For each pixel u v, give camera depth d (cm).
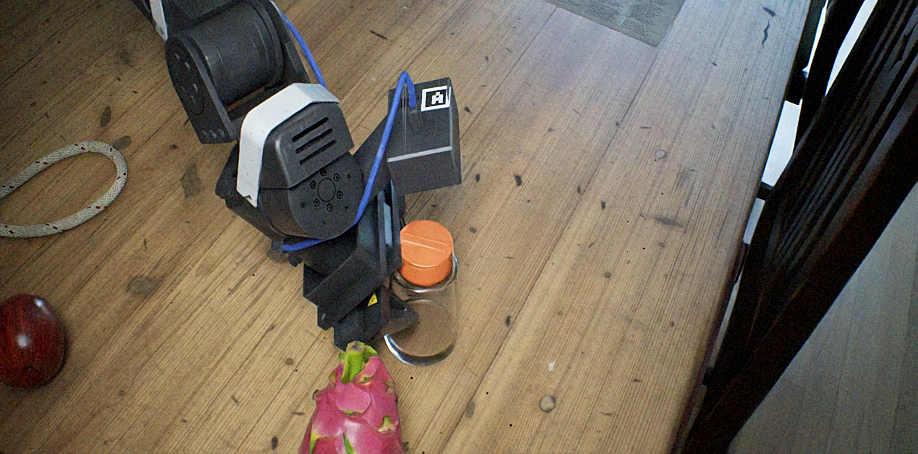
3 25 100.6
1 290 74.2
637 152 92.5
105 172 85.0
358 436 59.2
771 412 164.7
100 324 72.9
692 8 112.1
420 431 68.8
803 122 165.0
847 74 104.5
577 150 92.0
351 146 57.2
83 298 74.5
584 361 74.3
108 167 85.5
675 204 87.7
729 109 98.6
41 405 67.0
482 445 68.3
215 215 82.3
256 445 66.7
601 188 88.4
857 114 92.0
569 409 71.1
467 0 109.1
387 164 58.1
